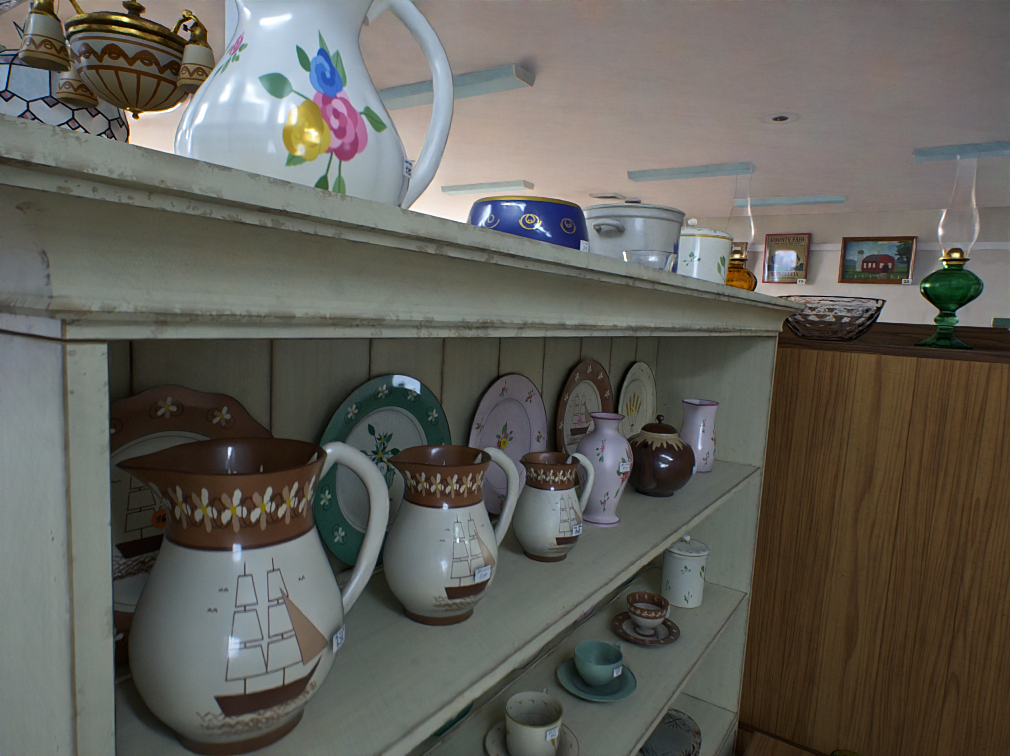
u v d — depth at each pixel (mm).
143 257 289
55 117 1787
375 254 387
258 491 449
